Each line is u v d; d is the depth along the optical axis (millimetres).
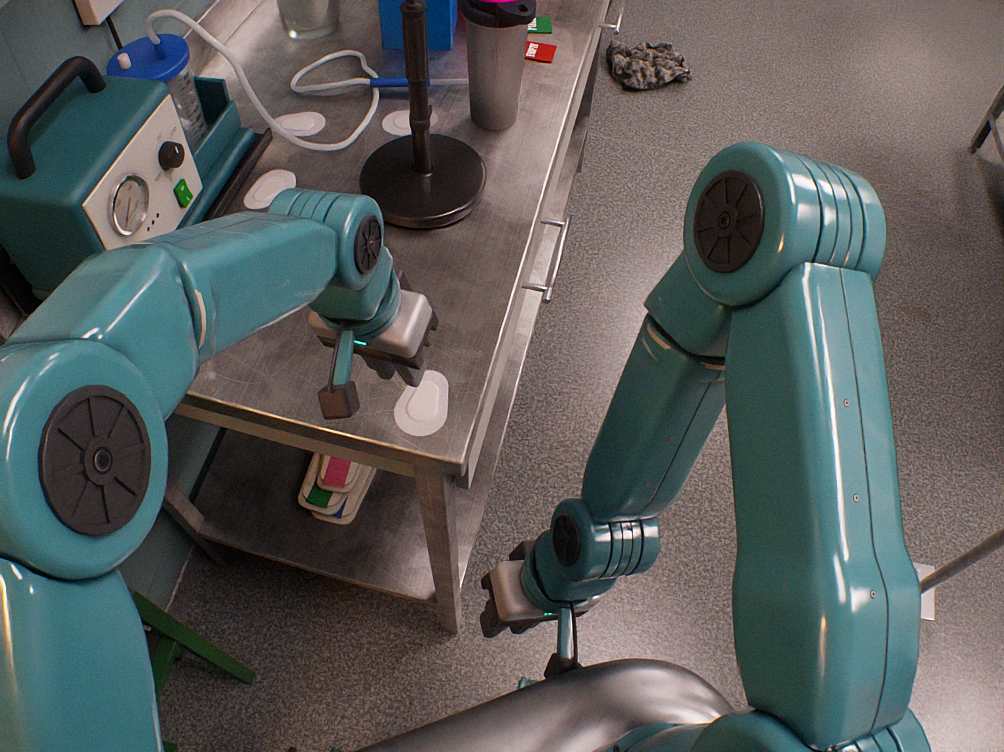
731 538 1662
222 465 1480
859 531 346
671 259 2111
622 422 515
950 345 1984
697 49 2711
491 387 940
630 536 554
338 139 1028
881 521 354
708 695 556
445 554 1074
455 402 803
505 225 944
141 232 782
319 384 810
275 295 412
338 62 1132
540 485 1725
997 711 1423
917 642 346
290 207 492
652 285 2056
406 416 791
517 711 545
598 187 2259
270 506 1436
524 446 1778
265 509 1432
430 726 547
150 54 825
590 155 2339
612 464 524
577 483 1730
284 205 492
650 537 562
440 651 1510
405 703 1448
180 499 1302
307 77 1109
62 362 247
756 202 374
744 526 388
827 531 340
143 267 310
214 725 1398
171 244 344
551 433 1799
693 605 1576
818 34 2847
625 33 2746
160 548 1370
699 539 1660
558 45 1171
